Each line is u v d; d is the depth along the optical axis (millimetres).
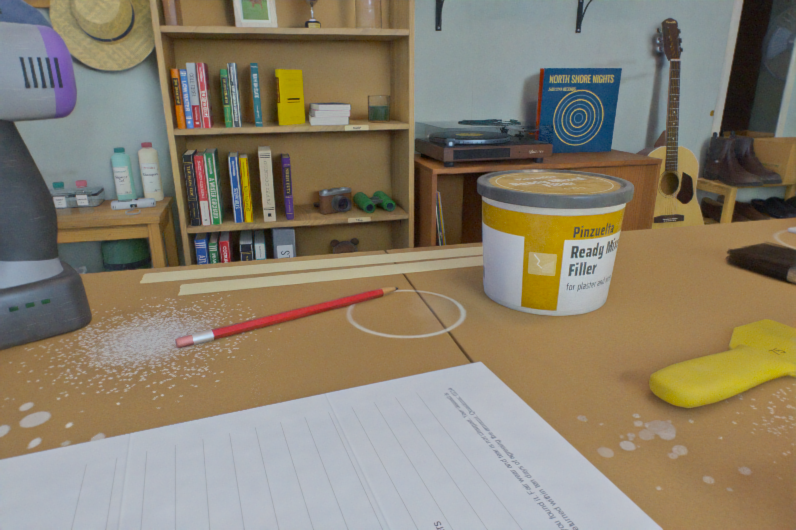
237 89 1750
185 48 1885
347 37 1874
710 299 435
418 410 290
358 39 1972
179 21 1707
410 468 247
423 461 251
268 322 388
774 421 281
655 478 241
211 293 452
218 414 289
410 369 333
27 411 292
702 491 233
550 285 396
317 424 278
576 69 2044
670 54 2240
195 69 1707
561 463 249
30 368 336
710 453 257
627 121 2426
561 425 278
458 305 424
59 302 372
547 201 371
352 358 346
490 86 2225
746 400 299
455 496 230
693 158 2340
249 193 1860
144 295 449
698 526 215
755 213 2453
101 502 228
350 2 1967
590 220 378
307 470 246
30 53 331
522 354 350
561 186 406
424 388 310
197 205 1828
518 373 327
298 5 1929
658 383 291
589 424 279
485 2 2116
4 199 348
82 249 2039
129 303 433
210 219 1858
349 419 282
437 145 1891
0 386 316
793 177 2386
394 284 470
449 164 1865
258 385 316
